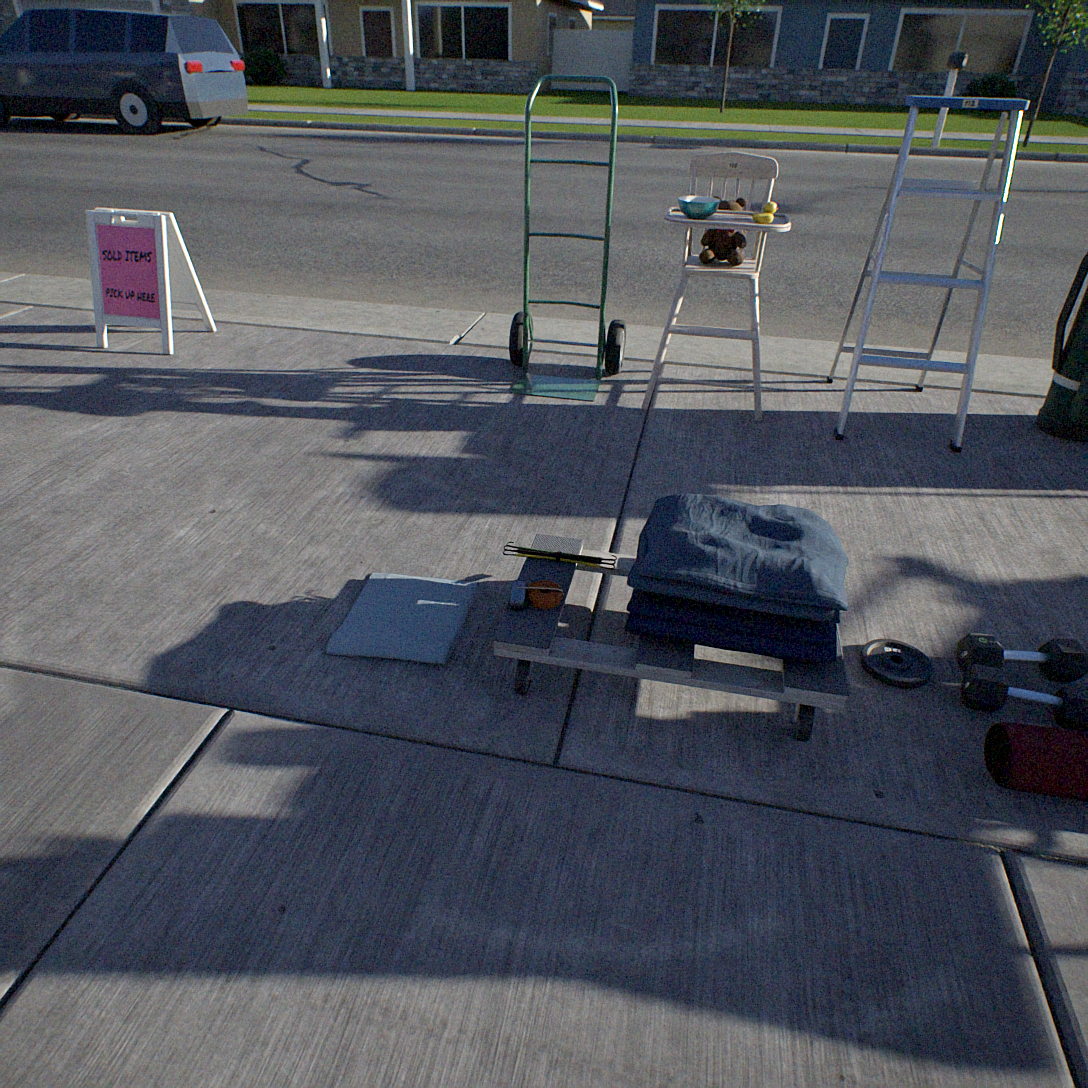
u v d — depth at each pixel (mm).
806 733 1691
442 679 1882
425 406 3304
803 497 2694
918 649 1980
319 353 3840
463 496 2650
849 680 1909
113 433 3014
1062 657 1879
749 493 2710
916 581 2276
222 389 3418
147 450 2896
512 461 2882
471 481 2742
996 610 2164
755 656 1978
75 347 3840
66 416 3140
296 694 1828
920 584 2264
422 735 1734
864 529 2520
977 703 1801
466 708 1801
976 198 2788
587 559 2015
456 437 3048
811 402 3432
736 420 3247
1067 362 3067
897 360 3010
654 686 1877
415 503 2602
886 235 2877
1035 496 2735
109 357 3730
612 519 2544
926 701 1853
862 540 2463
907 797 1611
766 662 1959
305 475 2755
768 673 1727
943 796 1615
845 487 2763
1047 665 1918
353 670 1903
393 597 2150
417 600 2141
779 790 1619
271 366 3672
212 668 1898
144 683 1852
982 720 1803
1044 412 3206
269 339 4005
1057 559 2393
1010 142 2730
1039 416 3230
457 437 3049
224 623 2046
